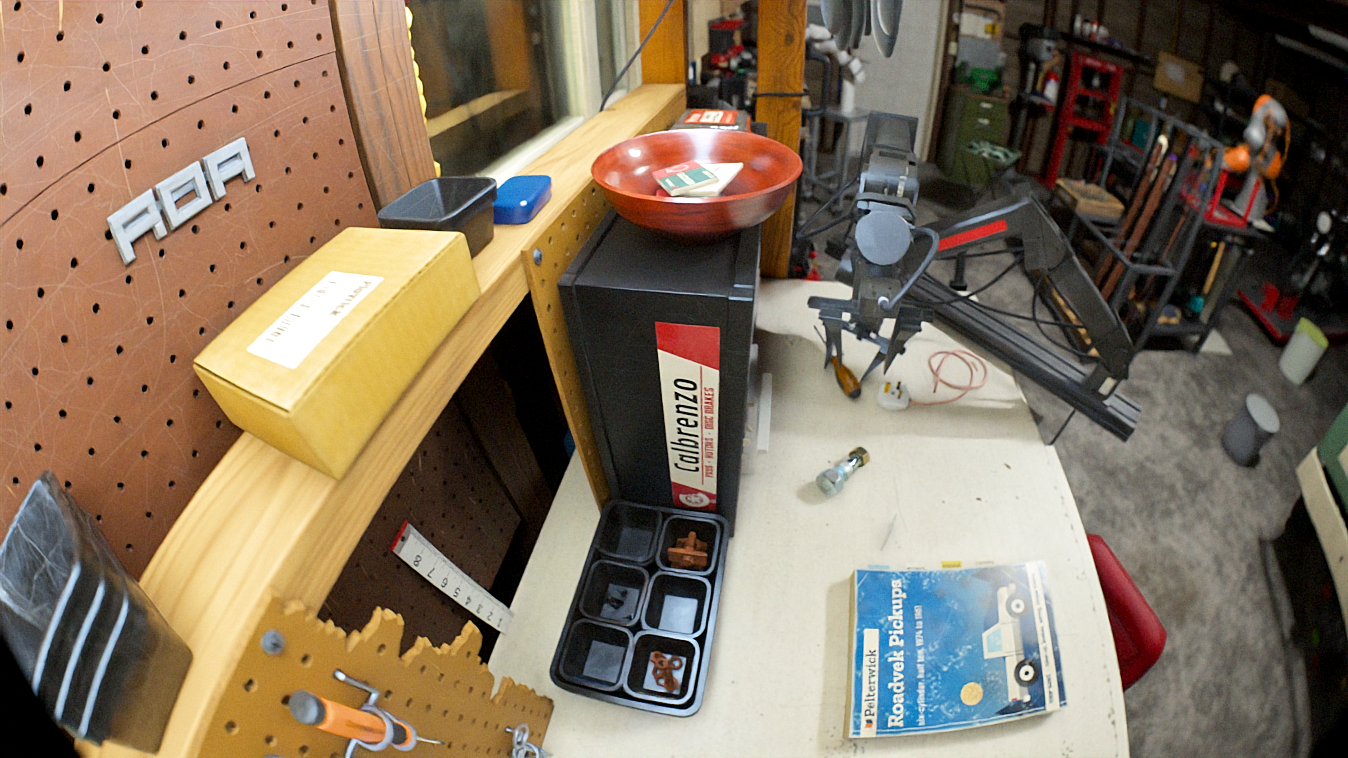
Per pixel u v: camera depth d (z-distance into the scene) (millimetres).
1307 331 1288
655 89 835
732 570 517
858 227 503
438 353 242
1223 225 1384
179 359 145
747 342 367
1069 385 684
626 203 360
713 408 421
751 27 4138
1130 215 1892
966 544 510
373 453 186
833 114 3055
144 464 110
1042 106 3723
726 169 446
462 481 426
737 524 575
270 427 148
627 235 443
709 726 346
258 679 79
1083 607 381
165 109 125
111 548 57
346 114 262
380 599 279
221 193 168
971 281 2615
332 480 158
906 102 4259
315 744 87
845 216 584
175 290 144
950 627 394
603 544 477
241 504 134
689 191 412
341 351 167
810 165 3409
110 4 71
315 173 243
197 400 154
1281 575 566
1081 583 411
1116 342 583
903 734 295
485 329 291
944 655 365
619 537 516
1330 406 1052
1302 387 1303
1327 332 1415
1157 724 454
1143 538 1071
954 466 624
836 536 549
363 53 271
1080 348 1966
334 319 184
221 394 150
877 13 286
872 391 774
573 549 539
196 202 152
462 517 420
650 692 346
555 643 425
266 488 145
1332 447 490
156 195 128
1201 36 2867
